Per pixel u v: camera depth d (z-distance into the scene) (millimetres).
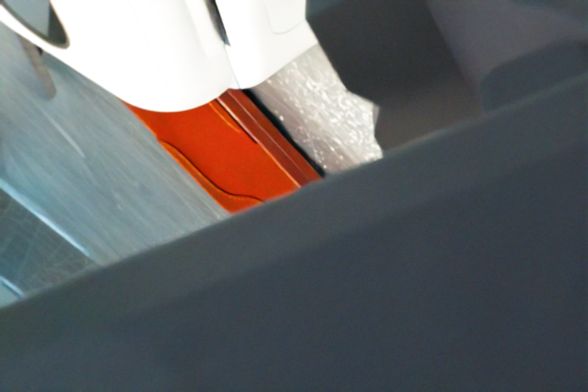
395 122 81
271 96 367
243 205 432
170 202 567
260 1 214
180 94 232
